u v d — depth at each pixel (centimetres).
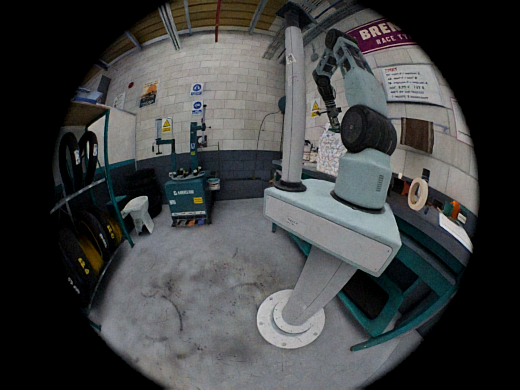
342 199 24.8
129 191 116.4
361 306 39.1
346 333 35.0
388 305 30.6
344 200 24.2
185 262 96.1
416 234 17.9
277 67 169.9
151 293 52.1
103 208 69.3
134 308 30.0
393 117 43.0
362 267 14.7
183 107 156.1
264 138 226.1
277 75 178.5
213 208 210.1
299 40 14.4
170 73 111.4
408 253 19.4
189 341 30.0
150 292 52.4
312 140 154.8
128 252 77.7
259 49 139.5
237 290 79.1
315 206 21.6
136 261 73.3
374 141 16.1
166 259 92.2
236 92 175.6
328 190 31.8
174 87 130.8
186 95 148.0
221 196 241.8
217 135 198.1
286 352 32.1
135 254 80.6
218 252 117.2
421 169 34.5
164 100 134.7
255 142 224.0
